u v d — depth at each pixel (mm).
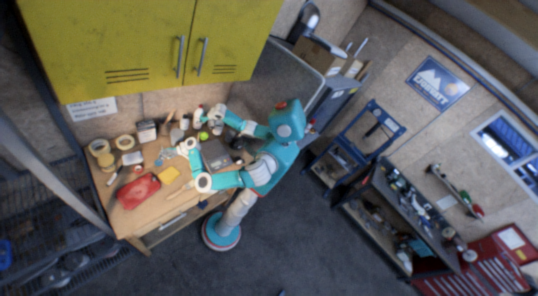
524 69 1062
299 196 2391
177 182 907
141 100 864
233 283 1356
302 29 1215
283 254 1735
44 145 601
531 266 1309
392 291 1898
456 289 1593
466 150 1586
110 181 720
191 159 697
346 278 1805
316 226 2163
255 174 597
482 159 1497
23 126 494
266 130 876
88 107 660
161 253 1271
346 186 2791
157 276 1148
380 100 2081
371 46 1920
